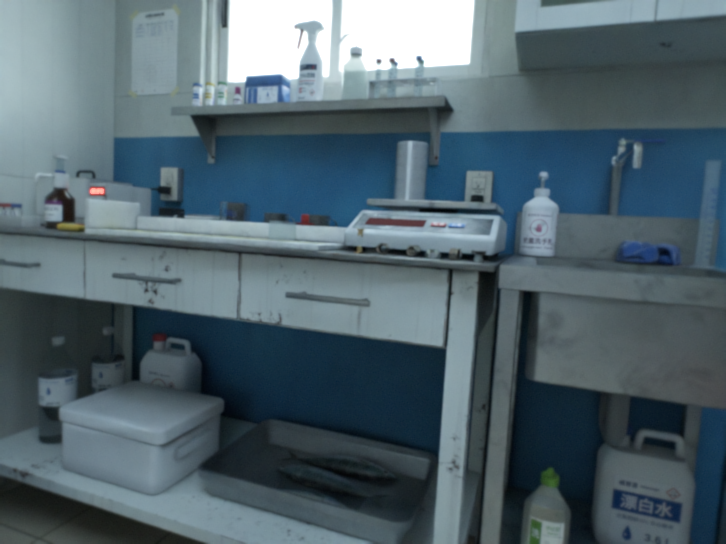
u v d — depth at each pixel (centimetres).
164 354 162.0
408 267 85.3
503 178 135.3
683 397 77.0
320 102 136.6
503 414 81.5
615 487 109.9
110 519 139.8
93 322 181.2
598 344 80.9
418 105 127.0
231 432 157.0
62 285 115.1
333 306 90.8
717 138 117.5
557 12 104.3
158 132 175.9
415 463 134.8
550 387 134.3
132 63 177.8
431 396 146.3
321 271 91.2
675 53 113.9
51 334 165.5
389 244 93.0
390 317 87.0
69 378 142.3
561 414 133.7
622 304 79.3
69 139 165.9
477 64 139.1
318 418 160.1
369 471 130.0
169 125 174.0
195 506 115.3
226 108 147.5
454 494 85.9
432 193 142.4
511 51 132.5
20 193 151.7
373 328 88.3
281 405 164.8
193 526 107.8
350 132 150.2
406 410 149.3
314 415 160.6
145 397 139.1
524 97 132.1
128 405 132.5
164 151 175.4
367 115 147.9
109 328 159.7
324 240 104.1
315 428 146.1
